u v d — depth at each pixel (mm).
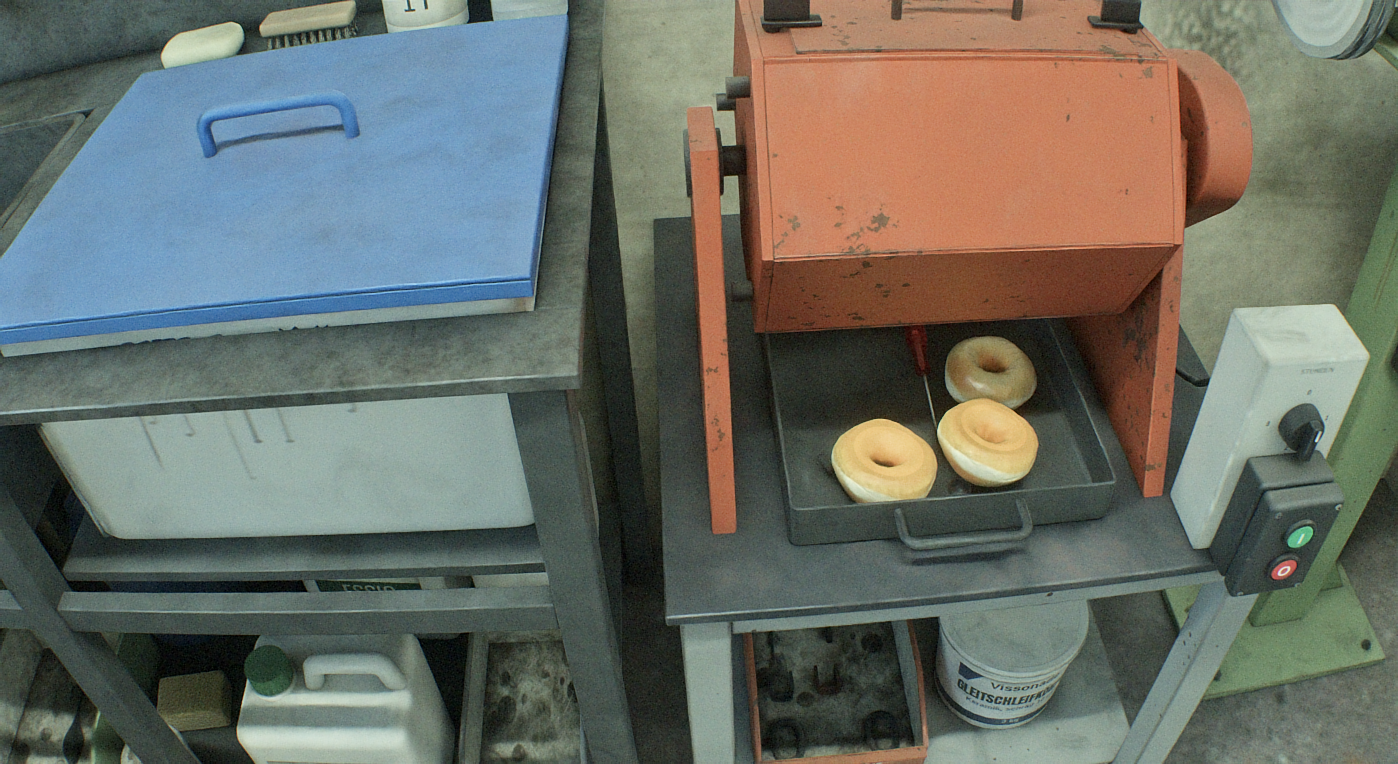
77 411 585
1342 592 1467
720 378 823
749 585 827
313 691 1018
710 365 820
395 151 736
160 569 759
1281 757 1285
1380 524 1579
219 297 615
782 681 1258
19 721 1191
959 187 708
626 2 1065
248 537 784
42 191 796
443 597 756
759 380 1002
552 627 767
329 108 798
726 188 1223
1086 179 709
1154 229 717
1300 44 873
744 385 998
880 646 1289
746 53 721
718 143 788
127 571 757
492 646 1306
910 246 715
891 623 1314
